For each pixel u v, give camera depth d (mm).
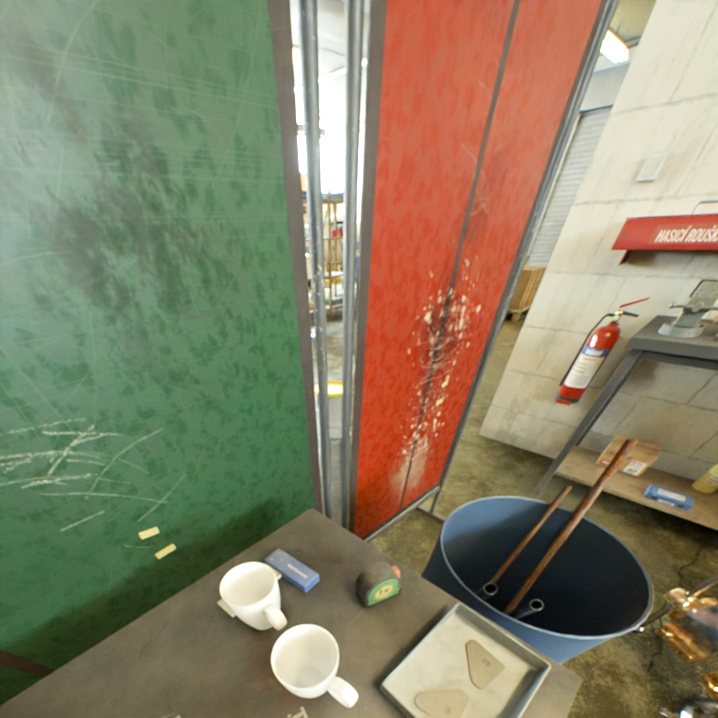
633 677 1149
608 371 1742
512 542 890
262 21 320
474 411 2804
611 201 1406
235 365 503
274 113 366
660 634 1093
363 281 591
